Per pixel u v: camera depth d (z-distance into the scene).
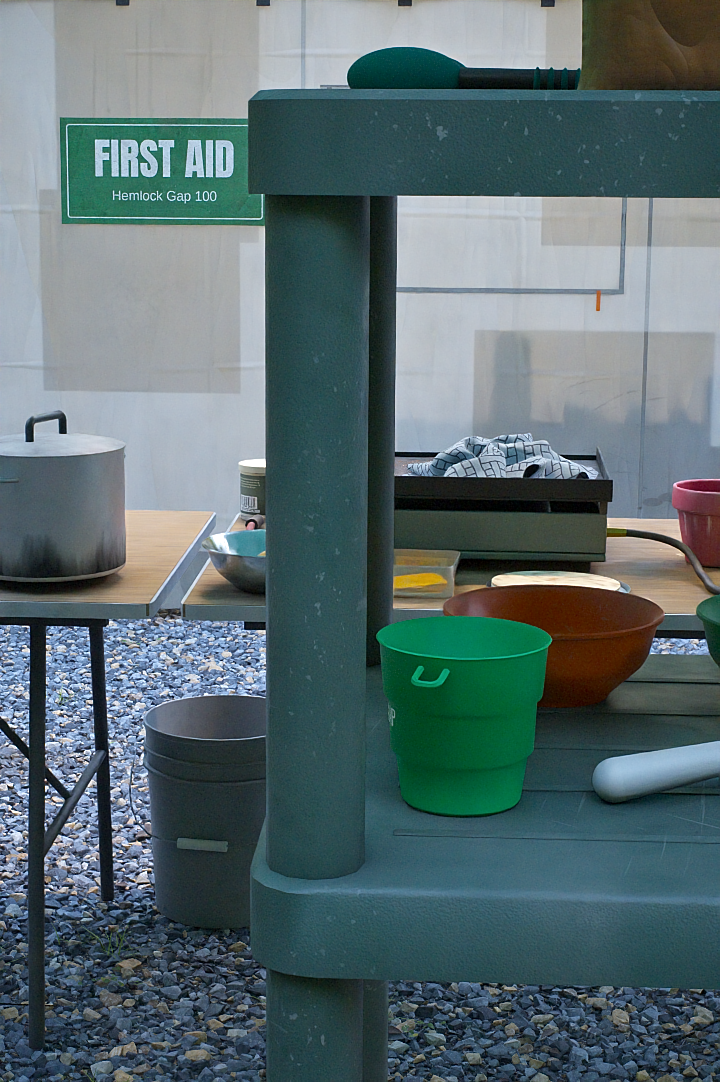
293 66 5.533
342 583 0.767
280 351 0.752
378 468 1.106
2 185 5.652
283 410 0.755
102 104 5.588
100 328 5.706
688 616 2.741
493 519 2.998
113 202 5.630
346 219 0.740
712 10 0.762
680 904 0.773
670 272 5.578
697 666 1.130
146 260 5.657
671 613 2.747
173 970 3.316
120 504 2.899
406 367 5.668
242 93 5.557
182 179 5.597
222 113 5.566
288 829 0.786
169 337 5.690
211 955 3.382
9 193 5.655
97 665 3.456
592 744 0.973
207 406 5.728
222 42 5.534
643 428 5.665
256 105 0.736
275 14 5.519
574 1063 2.982
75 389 5.749
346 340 0.749
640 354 5.624
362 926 0.782
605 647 1.014
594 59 0.791
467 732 0.848
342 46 5.513
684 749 0.883
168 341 5.693
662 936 0.776
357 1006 0.811
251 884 0.807
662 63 0.769
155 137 5.585
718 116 0.714
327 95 0.721
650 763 0.879
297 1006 0.800
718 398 5.642
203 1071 2.922
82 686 5.120
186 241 5.632
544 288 5.605
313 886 0.783
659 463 5.690
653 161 0.718
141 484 5.794
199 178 5.595
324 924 0.783
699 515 3.037
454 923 0.780
